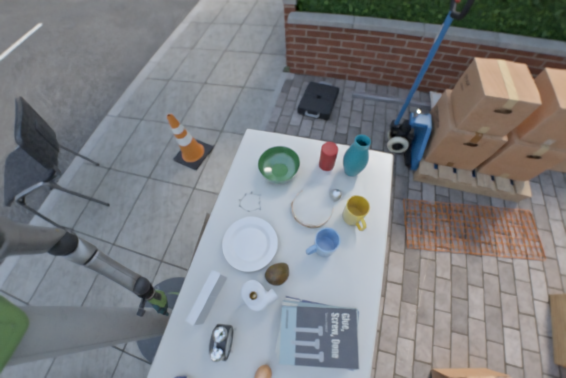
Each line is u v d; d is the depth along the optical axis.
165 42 2.836
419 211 1.584
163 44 2.819
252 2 3.107
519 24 1.526
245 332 0.718
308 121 2.033
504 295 1.312
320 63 2.151
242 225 0.849
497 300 1.306
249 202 0.914
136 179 1.924
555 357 1.142
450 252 1.457
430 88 2.036
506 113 1.168
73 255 0.717
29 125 1.242
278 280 0.707
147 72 2.582
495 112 1.147
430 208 1.589
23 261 1.686
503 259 1.403
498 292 1.324
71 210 1.850
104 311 0.813
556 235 1.429
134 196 1.853
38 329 0.557
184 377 0.650
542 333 1.205
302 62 2.194
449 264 1.425
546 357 1.155
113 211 1.810
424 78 1.972
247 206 0.907
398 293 1.384
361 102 2.086
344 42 1.908
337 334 0.632
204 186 1.834
